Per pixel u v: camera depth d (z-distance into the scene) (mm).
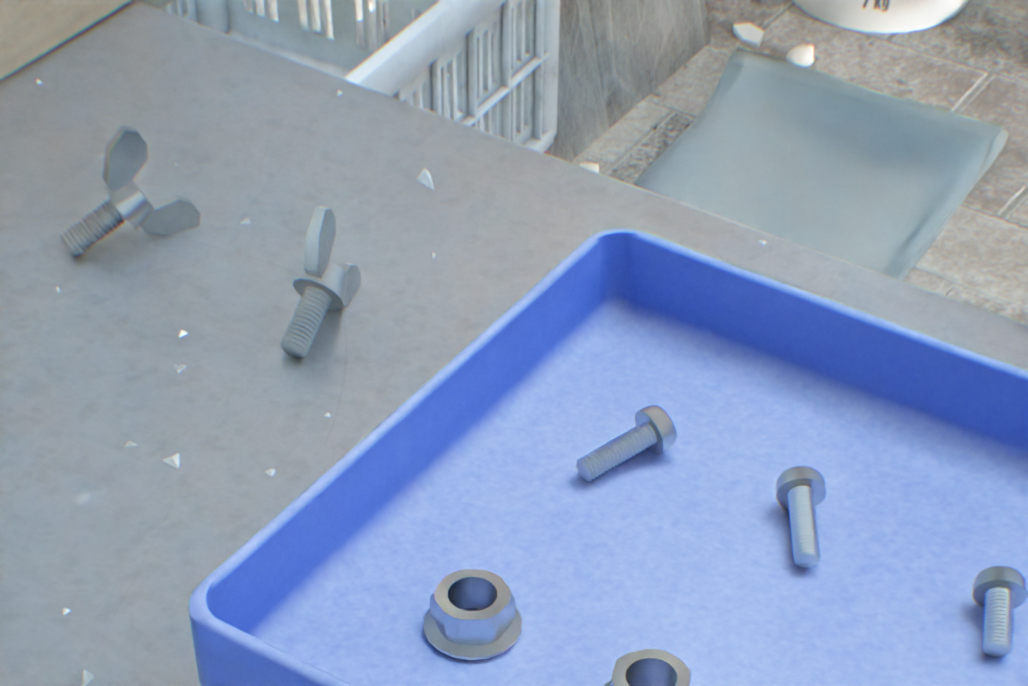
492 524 380
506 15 1289
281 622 359
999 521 382
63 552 377
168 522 383
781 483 377
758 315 409
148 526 382
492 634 352
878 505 385
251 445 400
